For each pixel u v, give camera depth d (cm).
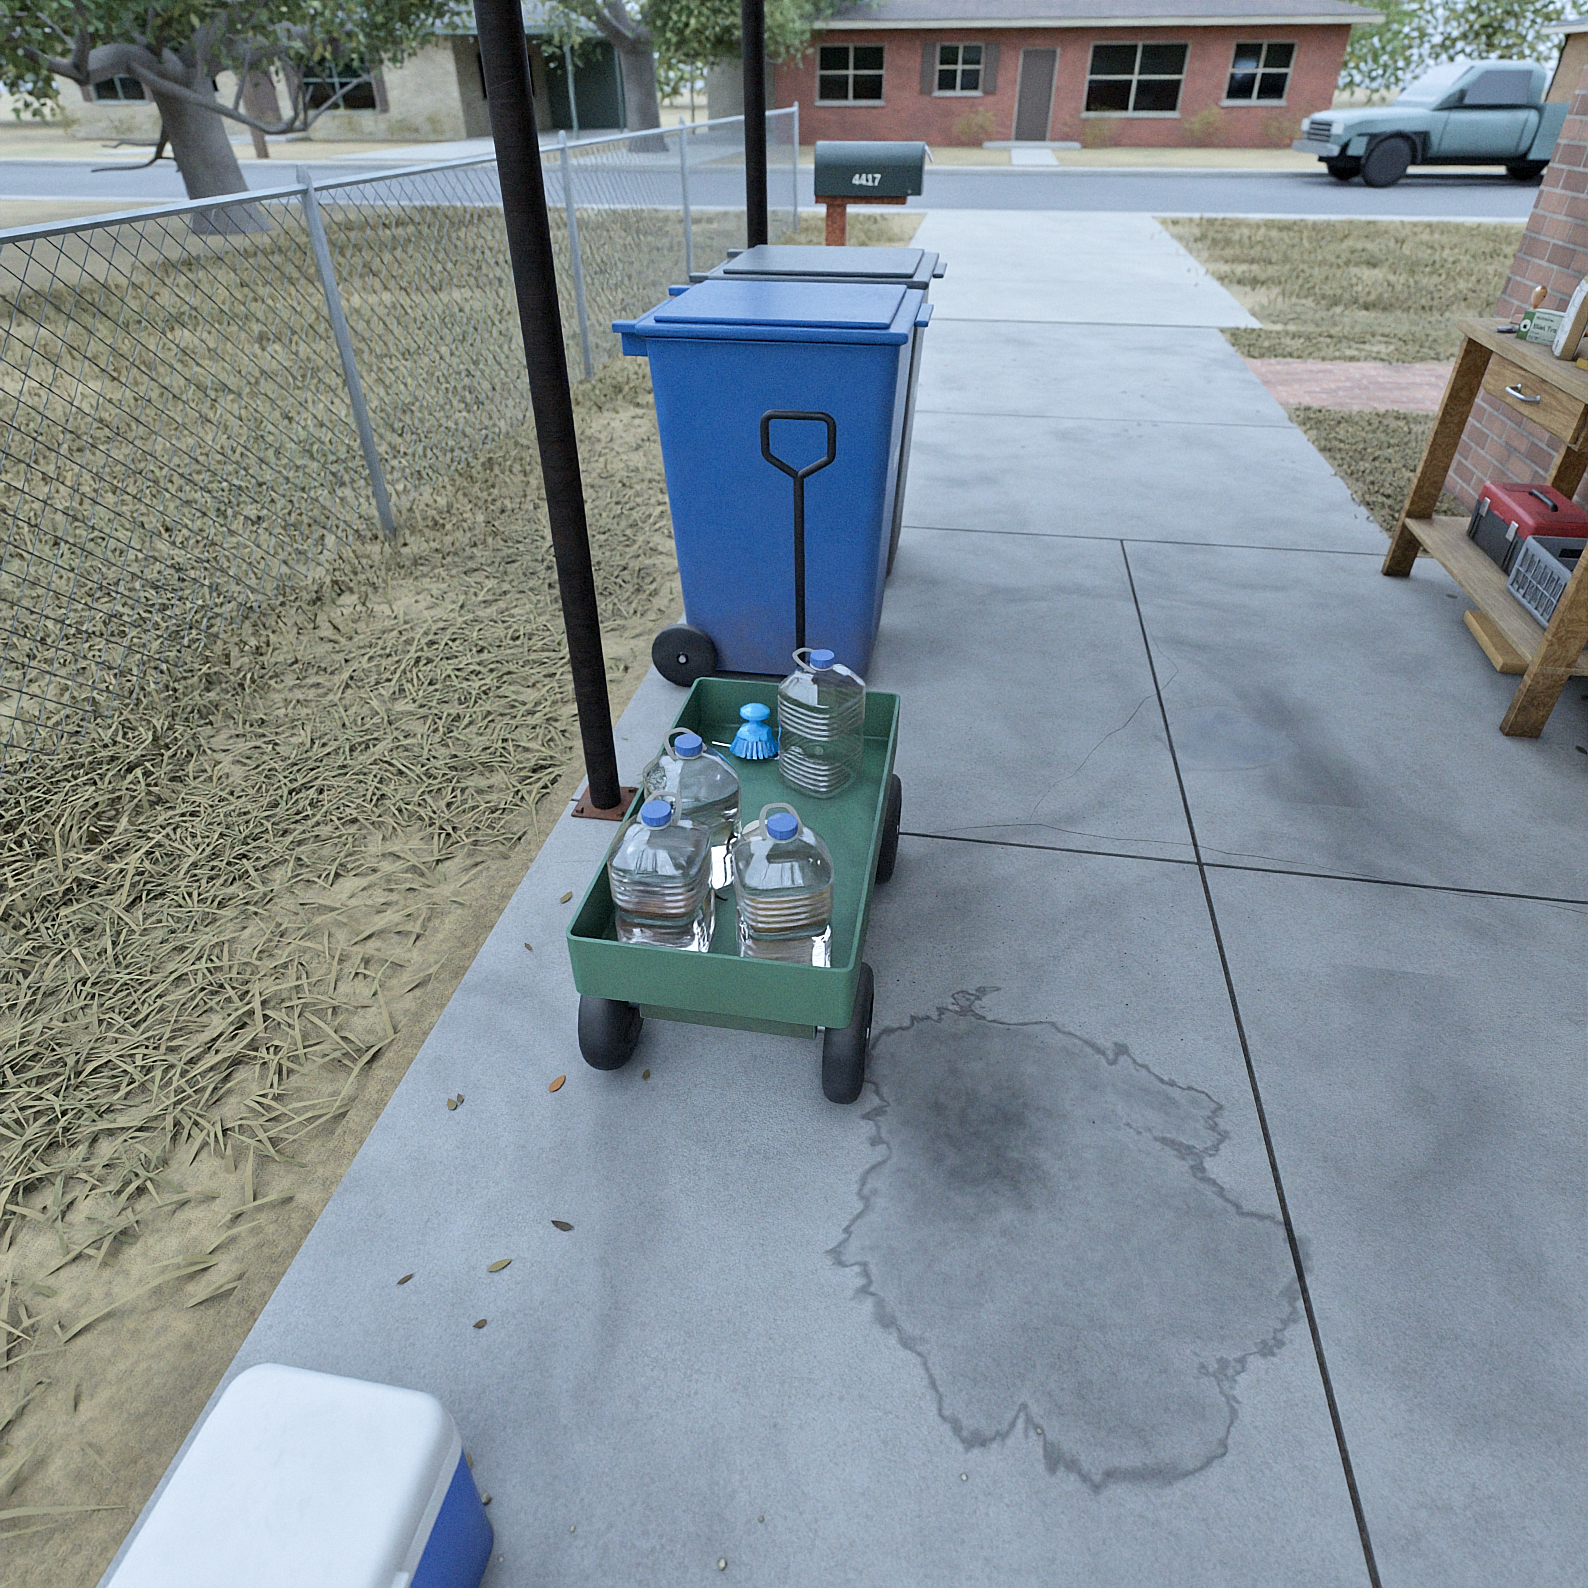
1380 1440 135.9
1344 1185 167.1
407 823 253.2
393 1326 148.8
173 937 217.5
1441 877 231.1
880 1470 133.2
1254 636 330.5
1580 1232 160.2
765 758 221.2
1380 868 233.8
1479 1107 179.7
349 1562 96.8
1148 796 257.4
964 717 289.4
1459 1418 138.1
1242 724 285.8
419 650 329.6
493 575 379.4
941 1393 141.0
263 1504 100.8
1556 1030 194.1
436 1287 153.6
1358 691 300.8
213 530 400.3
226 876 235.1
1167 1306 150.8
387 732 287.9
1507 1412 138.7
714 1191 166.6
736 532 275.6
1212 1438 136.2
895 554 373.1
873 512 266.1
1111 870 233.5
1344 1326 148.3
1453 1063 187.7
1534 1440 135.9
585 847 241.1
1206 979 205.3
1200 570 374.6
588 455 496.8
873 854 175.5
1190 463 477.7
